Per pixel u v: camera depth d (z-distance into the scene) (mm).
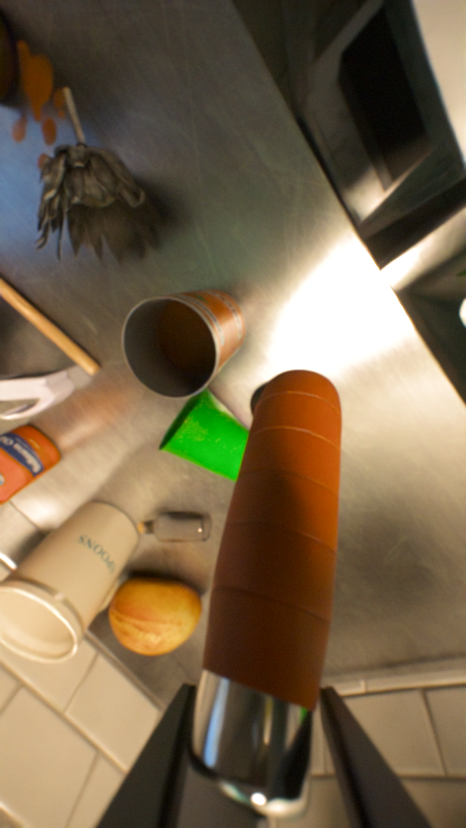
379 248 1021
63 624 423
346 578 424
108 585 415
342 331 299
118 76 264
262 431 109
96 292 340
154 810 59
